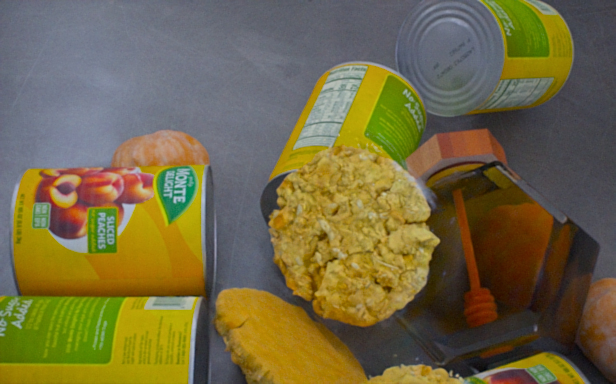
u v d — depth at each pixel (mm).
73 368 425
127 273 491
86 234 486
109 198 492
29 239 485
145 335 432
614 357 462
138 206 490
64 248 486
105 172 509
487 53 555
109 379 424
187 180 501
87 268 489
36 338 432
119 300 455
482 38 556
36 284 494
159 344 430
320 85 580
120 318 440
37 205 490
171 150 551
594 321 468
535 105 639
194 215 488
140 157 548
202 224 487
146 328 435
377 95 556
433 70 579
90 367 425
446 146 498
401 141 549
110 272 491
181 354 427
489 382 420
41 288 496
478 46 558
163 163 549
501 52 549
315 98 569
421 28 581
